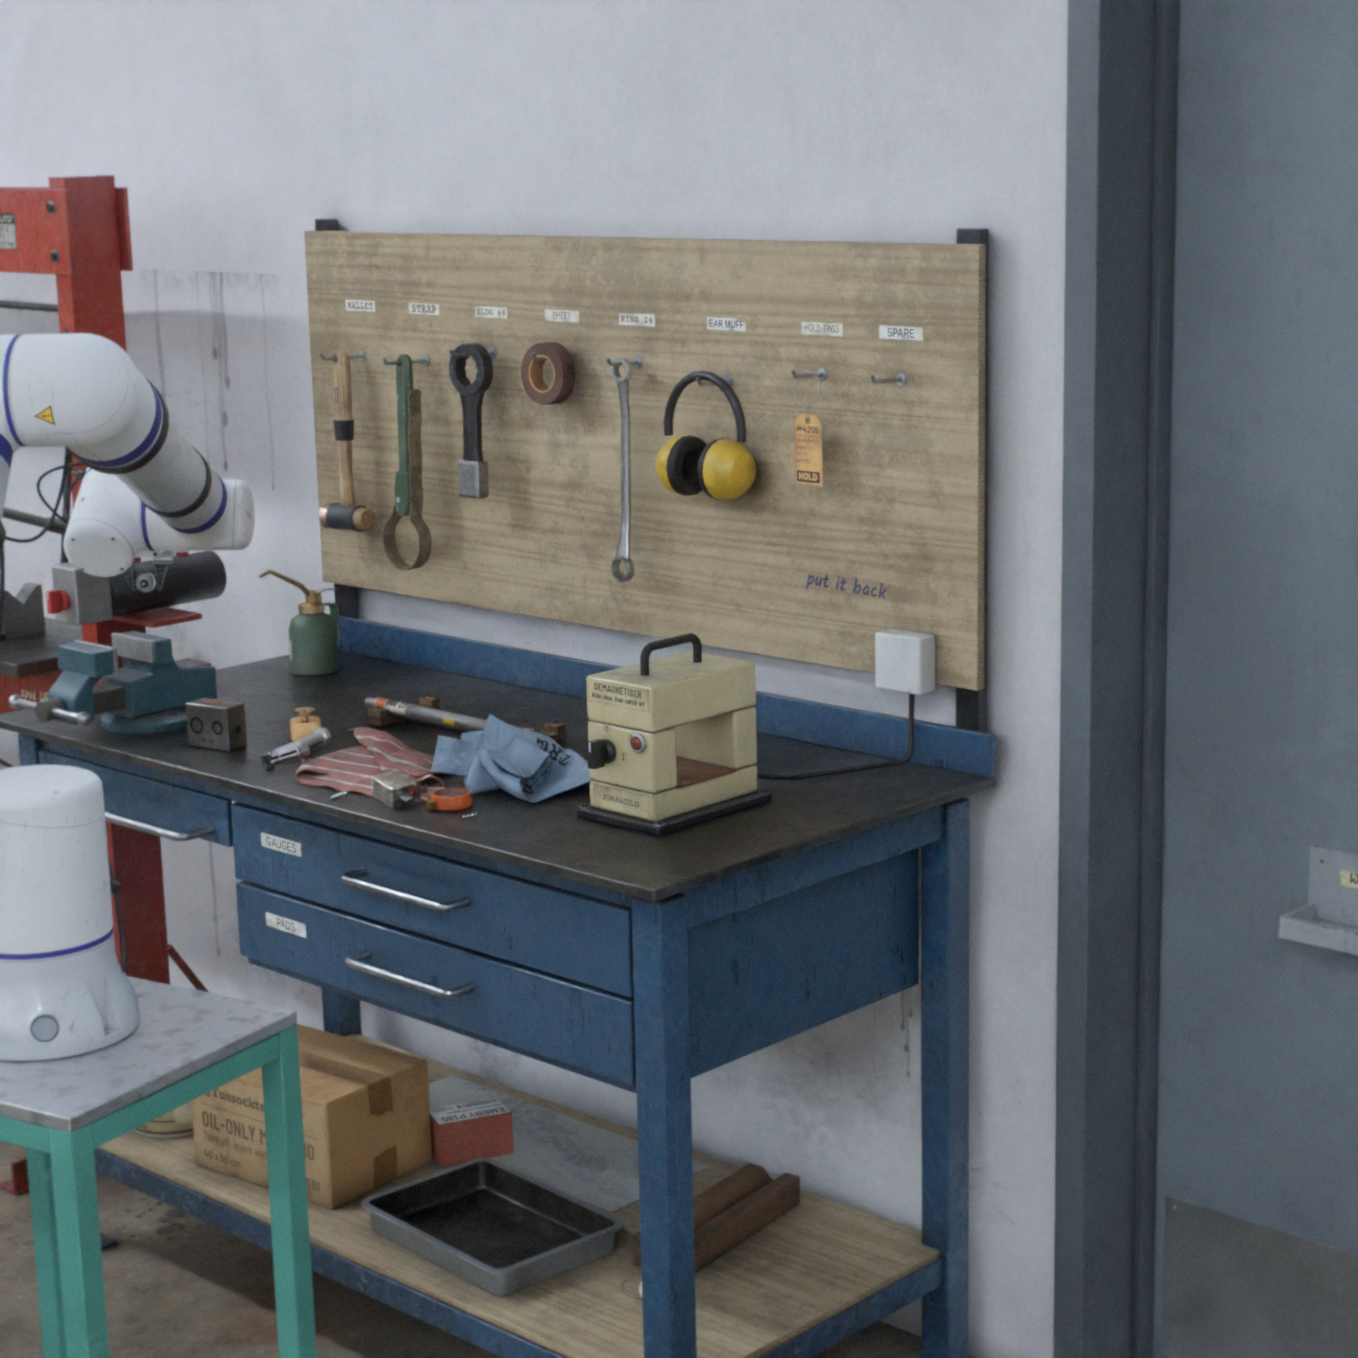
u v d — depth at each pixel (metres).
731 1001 3.253
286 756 3.593
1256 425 3.313
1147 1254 3.644
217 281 4.536
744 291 3.616
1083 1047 3.478
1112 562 3.363
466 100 4.011
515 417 3.990
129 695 3.830
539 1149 3.984
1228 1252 3.571
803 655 3.659
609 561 3.901
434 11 4.027
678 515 3.783
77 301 4.234
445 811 3.361
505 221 3.998
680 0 3.667
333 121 4.242
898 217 3.464
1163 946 3.558
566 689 4.023
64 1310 2.602
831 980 3.399
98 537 3.525
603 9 3.775
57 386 2.970
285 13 4.278
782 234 3.612
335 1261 3.655
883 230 3.486
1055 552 3.381
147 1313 3.930
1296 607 3.319
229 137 4.441
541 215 3.940
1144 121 3.280
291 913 3.576
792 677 3.746
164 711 3.880
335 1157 3.771
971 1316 3.722
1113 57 3.211
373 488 4.261
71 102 4.748
